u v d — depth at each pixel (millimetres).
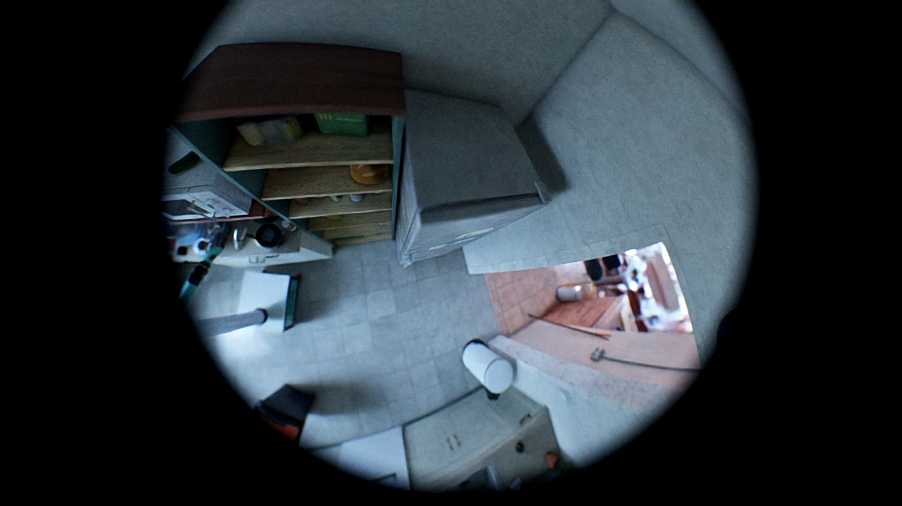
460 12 502
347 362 1225
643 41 463
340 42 474
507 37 621
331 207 931
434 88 777
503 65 745
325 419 868
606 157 701
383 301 1641
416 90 727
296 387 918
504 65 746
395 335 1520
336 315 1396
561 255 950
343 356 1238
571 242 892
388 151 658
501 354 1532
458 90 823
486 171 647
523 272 2459
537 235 1124
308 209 868
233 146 404
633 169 597
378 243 1907
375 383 1218
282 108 303
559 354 1263
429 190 514
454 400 1358
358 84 417
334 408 956
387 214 1337
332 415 914
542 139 1038
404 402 1208
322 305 1384
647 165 545
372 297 1617
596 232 762
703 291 342
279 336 1073
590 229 791
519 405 1068
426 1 445
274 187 618
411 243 678
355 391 1113
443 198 520
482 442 778
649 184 543
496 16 535
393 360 1390
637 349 866
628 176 618
